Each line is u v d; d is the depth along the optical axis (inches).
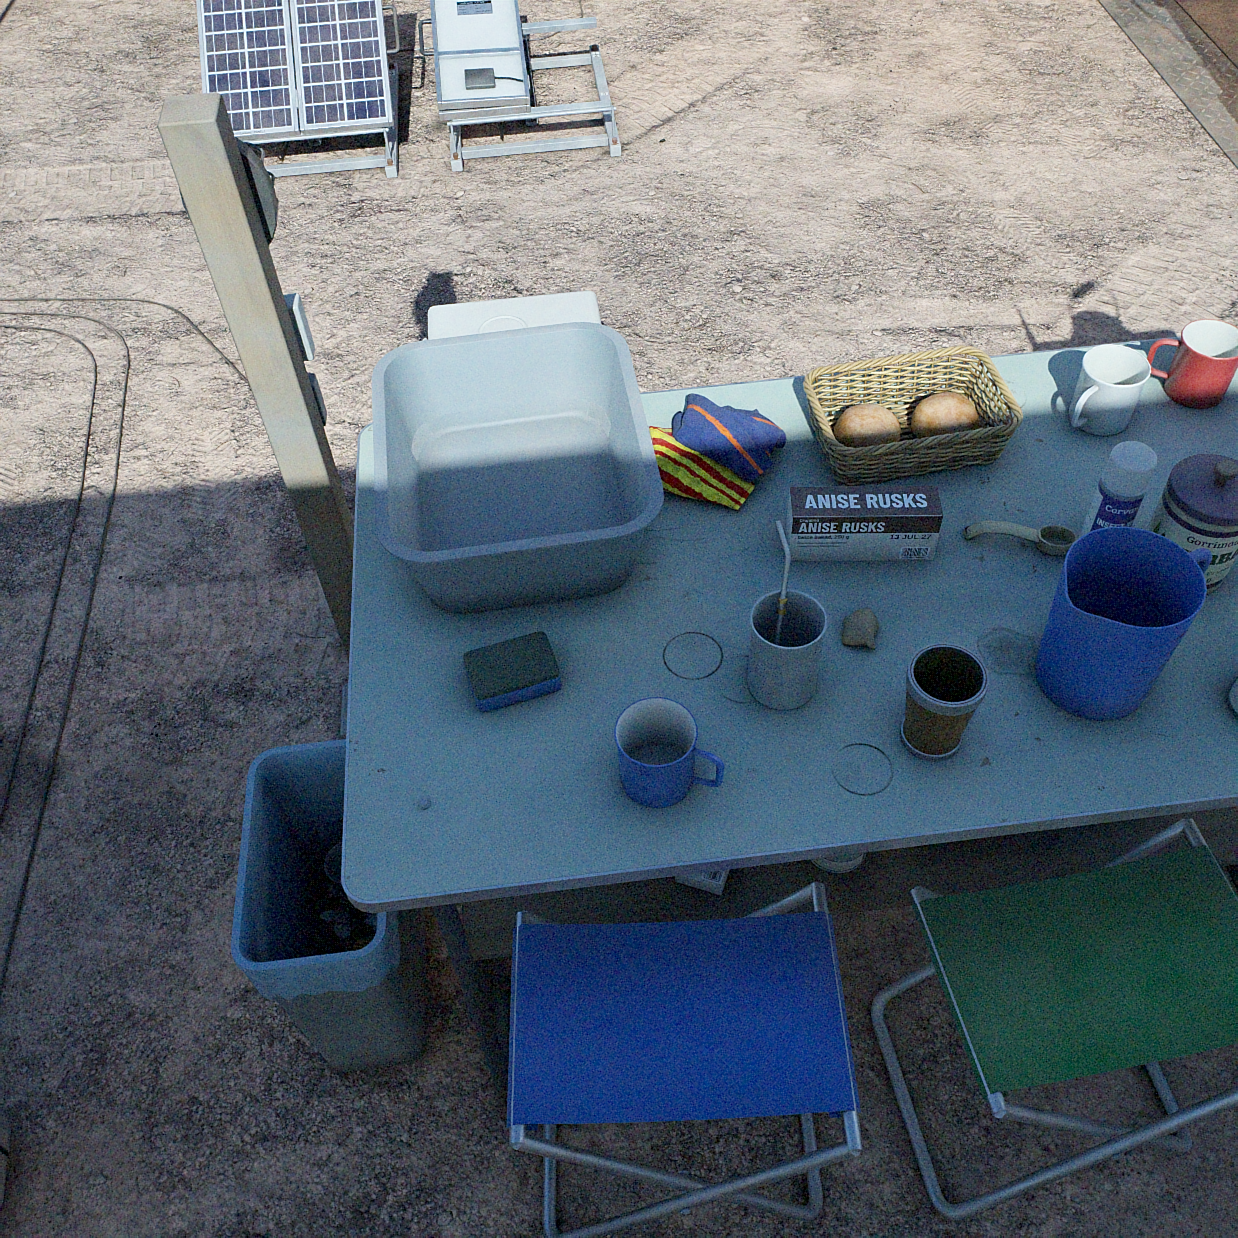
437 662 52.64
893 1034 69.08
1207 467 51.23
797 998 53.96
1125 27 145.00
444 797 48.27
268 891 61.61
